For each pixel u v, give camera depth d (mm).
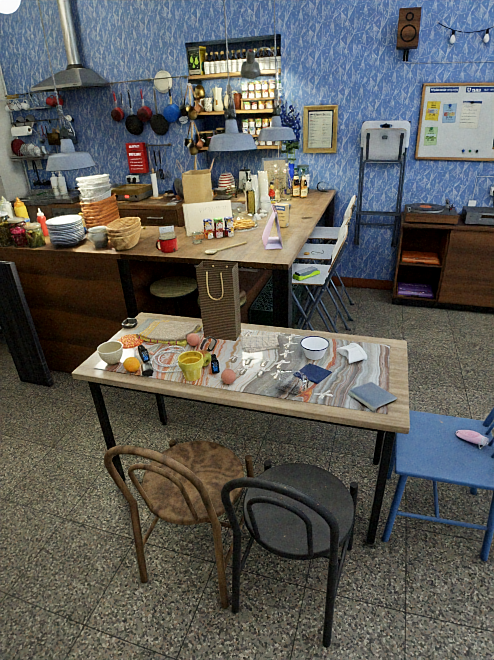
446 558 1751
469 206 3530
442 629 1502
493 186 3523
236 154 4369
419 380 2887
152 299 2820
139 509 2054
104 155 4472
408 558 1764
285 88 3647
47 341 3058
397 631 1509
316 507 1072
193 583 1714
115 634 1542
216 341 1898
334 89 3537
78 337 2937
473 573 1683
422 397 2723
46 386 3015
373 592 1645
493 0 2918
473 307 3739
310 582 1697
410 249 3976
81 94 4215
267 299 3558
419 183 3694
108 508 2064
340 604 1611
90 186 2620
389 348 1862
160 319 2180
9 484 2214
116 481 1416
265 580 1714
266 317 3394
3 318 2806
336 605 1609
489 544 1678
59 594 1683
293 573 1735
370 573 1716
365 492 2086
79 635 1539
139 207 4037
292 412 1536
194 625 1566
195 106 3904
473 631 1486
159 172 4319
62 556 1837
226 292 1864
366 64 3376
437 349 3226
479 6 2962
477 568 1701
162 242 2424
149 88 3990
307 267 2834
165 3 3583
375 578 1696
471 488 2023
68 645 1507
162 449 2415
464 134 3394
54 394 2925
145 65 3895
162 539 1903
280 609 1607
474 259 3476
